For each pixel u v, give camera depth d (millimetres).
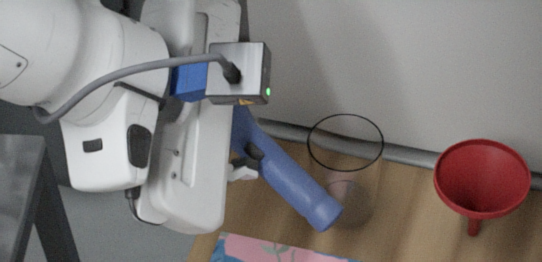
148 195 875
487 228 1137
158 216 880
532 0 1007
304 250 1129
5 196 1184
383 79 1142
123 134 825
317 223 978
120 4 2162
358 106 1183
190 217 887
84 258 2231
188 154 897
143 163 835
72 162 859
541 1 1005
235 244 1138
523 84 1089
